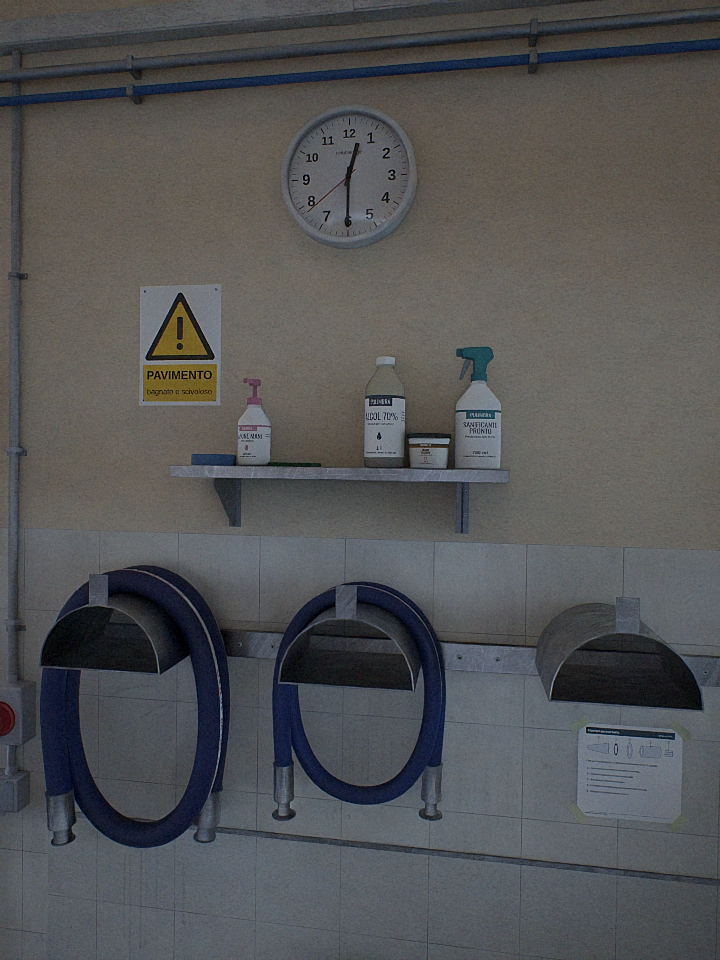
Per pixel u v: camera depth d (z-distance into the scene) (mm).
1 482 1655
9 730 1588
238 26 1512
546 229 1438
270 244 1536
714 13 1336
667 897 1417
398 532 1499
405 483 1495
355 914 1526
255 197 1540
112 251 1599
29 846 1657
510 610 1462
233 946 1574
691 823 1409
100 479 1612
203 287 1560
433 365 1481
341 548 1520
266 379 1543
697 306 1392
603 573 1430
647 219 1405
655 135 1400
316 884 1540
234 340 1553
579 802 1443
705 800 1404
